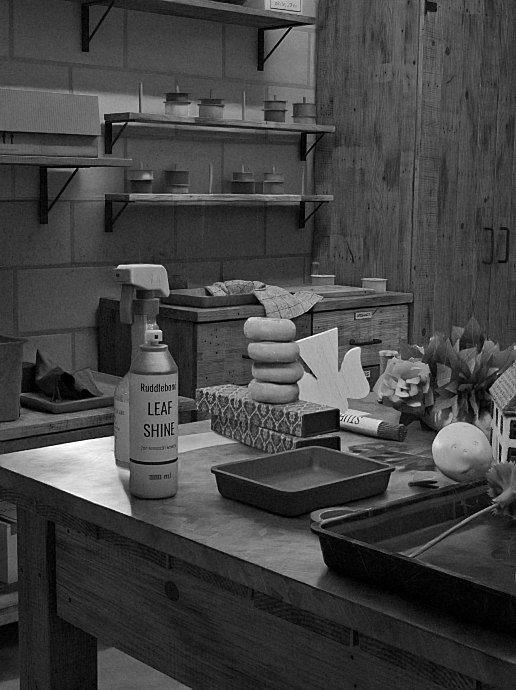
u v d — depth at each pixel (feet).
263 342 4.798
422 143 12.024
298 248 13.232
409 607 3.052
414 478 4.215
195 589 3.847
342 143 12.801
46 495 4.263
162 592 3.993
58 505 4.204
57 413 9.392
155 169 11.681
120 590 4.192
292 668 3.510
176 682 9.232
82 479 4.330
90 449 4.821
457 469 4.257
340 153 12.838
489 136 12.811
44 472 4.426
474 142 12.636
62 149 9.921
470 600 2.928
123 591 4.178
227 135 12.293
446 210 12.436
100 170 11.225
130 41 11.280
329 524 3.384
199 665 3.868
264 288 10.860
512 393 4.462
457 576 2.921
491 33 12.616
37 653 4.636
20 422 9.040
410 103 12.016
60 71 10.781
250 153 12.548
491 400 5.012
